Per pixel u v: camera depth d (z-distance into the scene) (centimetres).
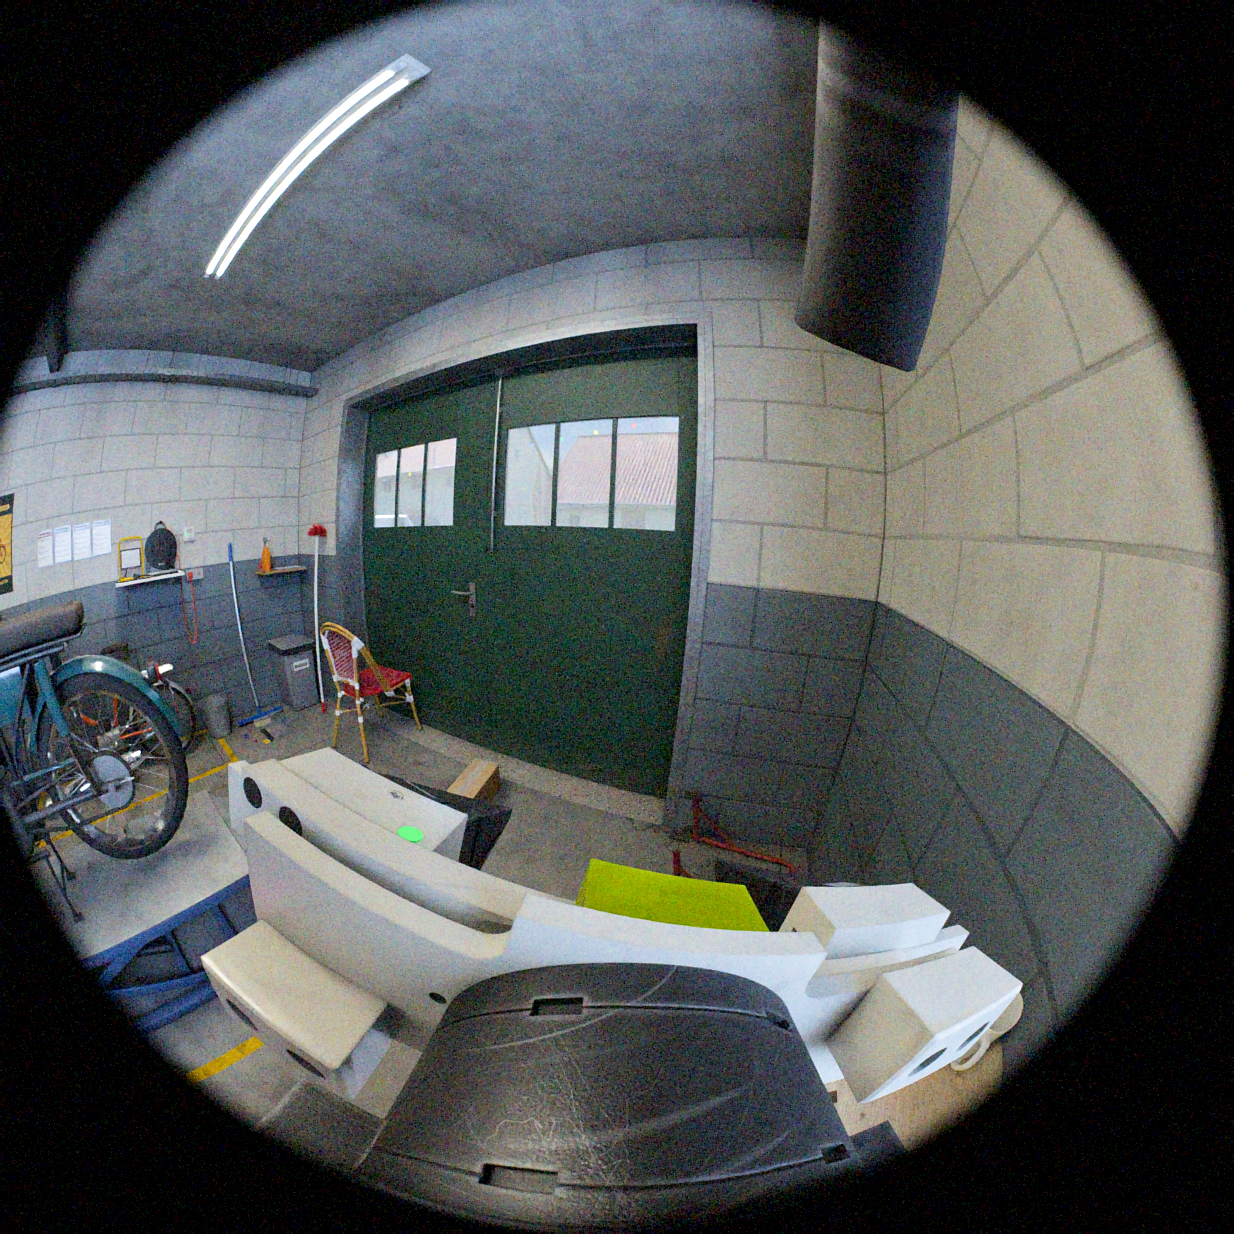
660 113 49.8
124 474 106.8
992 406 43.6
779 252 111.9
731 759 160.5
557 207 106.4
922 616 85.6
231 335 135.9
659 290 136.5
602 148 70.2
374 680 232.3
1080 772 18.3
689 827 167.7
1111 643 16.9
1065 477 25.8
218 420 173.2
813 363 120.6
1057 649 29.3
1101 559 19.5
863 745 117.9
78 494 69.6
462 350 178.8
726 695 157.3
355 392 217.4
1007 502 44.3
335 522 240.4
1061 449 25.4
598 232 125.2
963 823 44.5
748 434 136.8
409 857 5.3
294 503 259.9
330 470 237.7
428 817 7.0
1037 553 35.7
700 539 150.8
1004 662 44.4
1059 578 29.7
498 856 151.4
